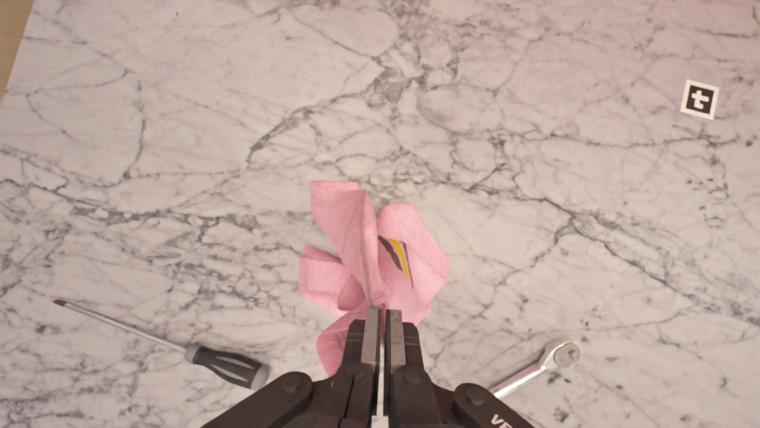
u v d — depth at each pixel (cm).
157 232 43.2
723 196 45.7
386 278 24.3
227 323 42.8
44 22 44.2
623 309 44.4
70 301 42.4
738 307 44.9
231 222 43.5
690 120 46.2
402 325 12.6
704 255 45.2
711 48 46.9
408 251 37.8
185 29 44.8
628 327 44.3
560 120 45.6
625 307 44.5
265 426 7.9
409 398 9.0
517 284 44.2
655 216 45.3
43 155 43.3
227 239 43.4
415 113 45.1
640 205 45.3
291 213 43.8
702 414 44.0
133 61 44.3
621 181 45.4
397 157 44.7
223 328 42.8
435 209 44.4
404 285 26.9
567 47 46.2
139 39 44.5
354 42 45.4
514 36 46.1
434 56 45.6
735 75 46.7
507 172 45.0
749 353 44.6
